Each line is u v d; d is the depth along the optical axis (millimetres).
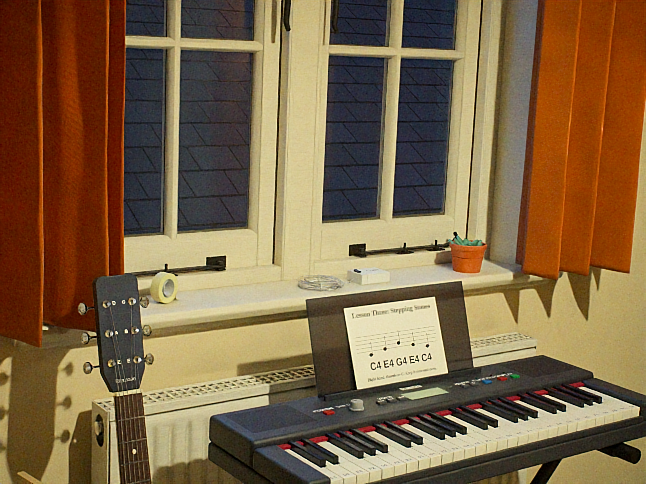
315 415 1755
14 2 1562
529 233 2297
